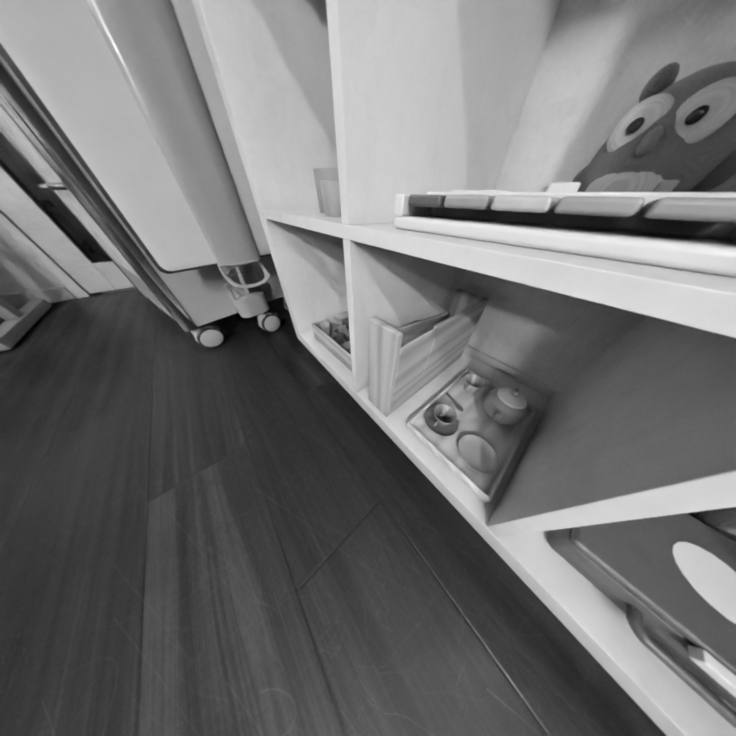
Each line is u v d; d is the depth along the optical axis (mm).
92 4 253
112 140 305
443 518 312
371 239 207
